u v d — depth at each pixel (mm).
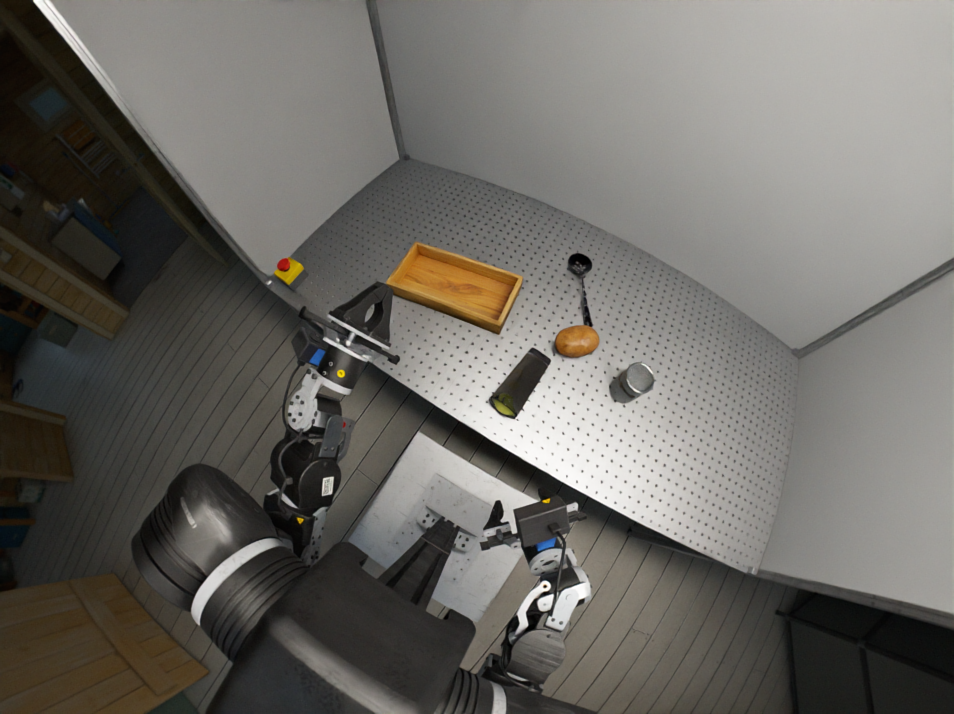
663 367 678
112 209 2601
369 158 917
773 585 892
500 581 708
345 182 892
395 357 451
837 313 486
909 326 284
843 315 473
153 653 649
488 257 819
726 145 438
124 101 238
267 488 1235
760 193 461
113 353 1586
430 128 867
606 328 724
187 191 455
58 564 839
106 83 198
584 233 854
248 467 1274
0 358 1424
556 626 263
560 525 349
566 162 737
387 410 1394
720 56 304
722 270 690
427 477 835
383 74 719
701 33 290
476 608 676
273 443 1329
